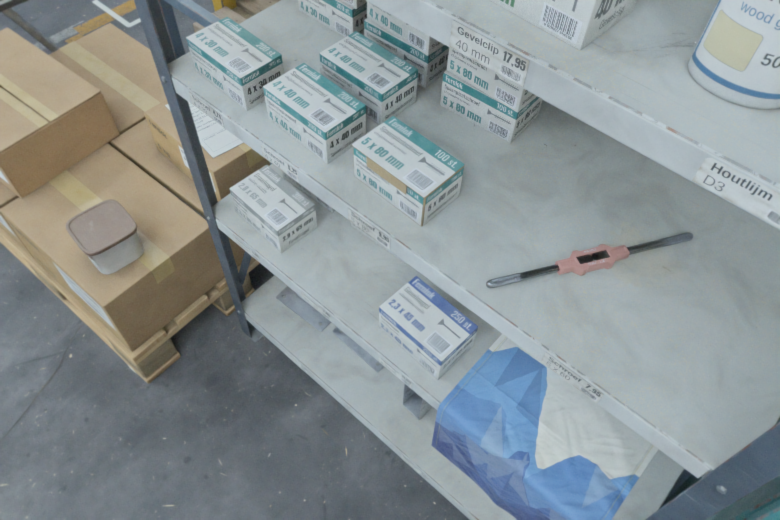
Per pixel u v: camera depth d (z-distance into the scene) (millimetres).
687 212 852
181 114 1043
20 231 1438
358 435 1517
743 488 634
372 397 1434
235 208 1255
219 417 1534
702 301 771
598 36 507
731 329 750
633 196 866
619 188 874
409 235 818
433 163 809
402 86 911
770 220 436
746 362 726
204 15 1886
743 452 601
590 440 1018
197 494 1431
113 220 1330
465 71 890
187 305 1540
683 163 456
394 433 1388
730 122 454
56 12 2433
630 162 902
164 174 1525
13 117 1428
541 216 842
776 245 823
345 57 927
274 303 1569
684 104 464
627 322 752
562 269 778
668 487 980
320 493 1438
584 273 785
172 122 1457
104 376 1588
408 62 972
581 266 780
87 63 1750
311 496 1434
